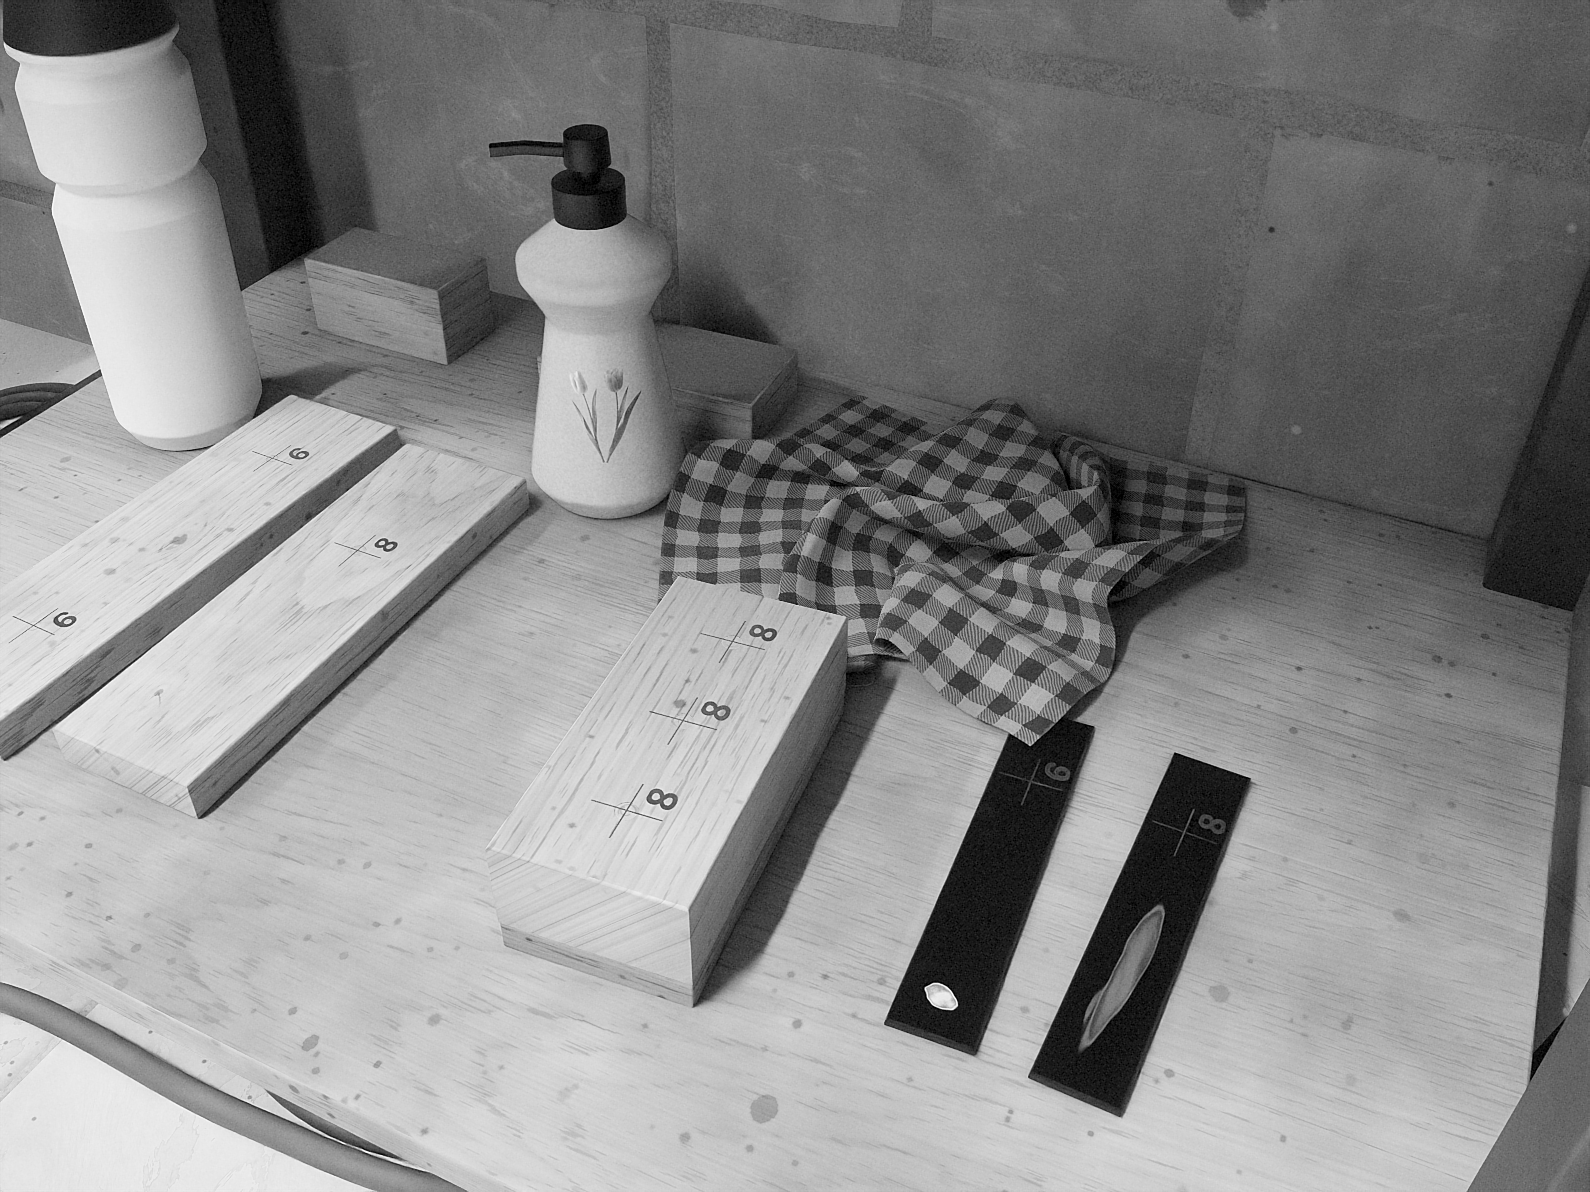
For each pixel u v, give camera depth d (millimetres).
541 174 822
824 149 735
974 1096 451
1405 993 482
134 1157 578
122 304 670
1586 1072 242
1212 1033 470
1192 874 517
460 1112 445
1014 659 594
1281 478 728
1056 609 625
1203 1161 434
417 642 617
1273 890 517
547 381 656
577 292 610
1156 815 539
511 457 727
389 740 571
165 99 631
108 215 645
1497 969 490
